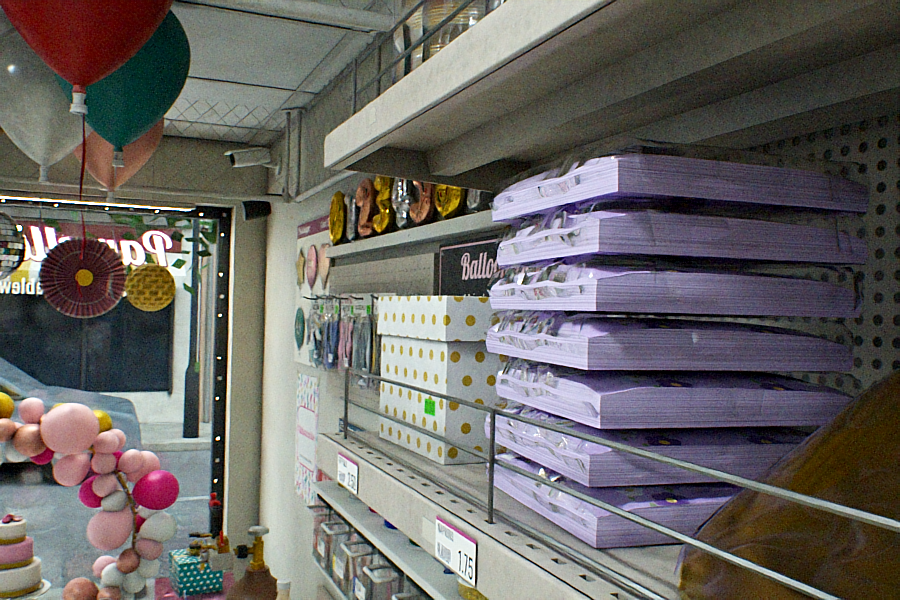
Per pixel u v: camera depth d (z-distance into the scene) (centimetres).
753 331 43.8
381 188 182.3
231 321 330.0
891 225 60.0
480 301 62.5
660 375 44.6
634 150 45.2
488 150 67.5
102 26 114.6
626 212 41.7
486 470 56.3
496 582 41.0
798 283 43.7
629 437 43.3
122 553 303.0
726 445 43.4
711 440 43.9
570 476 43.2
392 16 99.0
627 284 40.8
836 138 64.8
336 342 201.7
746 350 43.4
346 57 211.2
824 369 44.8
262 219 333.1
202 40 200.5
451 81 48.0
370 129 62.7
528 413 51.8
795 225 43.6
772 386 44.6
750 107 55.6
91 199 310.6
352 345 187.2
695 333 42.6
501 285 53.7
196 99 259.0
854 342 62.8
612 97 50.9
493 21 42.9
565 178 45.4
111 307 299.5
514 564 39.2
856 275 62.9
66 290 291.8
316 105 258.4
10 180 236.5
